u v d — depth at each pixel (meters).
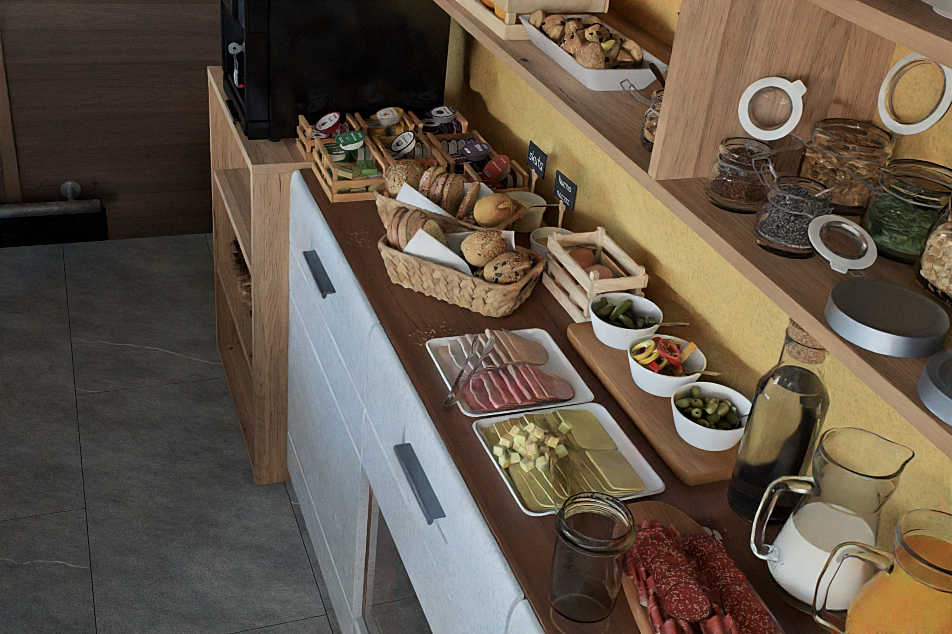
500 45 1.595
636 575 1.197
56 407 2.720
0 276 3.238
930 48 0.808
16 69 3.125
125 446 2.616
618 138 1.310
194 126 3.399
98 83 3.227
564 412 1.486
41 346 2.944
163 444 2.636
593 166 1.967
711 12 1.120
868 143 1.175
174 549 2.335
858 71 1.230
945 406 0.841
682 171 1.215
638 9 1.761
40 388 2.781
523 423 1.454
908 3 0.886
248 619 2.187
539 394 1.503
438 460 1.416
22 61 3.119
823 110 1.241
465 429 1.461
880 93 1.216
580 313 1.719
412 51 2.210
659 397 1.539
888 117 1.202
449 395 1.490
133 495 2.469
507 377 1.533
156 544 2.343
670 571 1.192
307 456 2.272
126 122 3.317
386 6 2.141
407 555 1.594
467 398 1.507
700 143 1.204
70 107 3.235
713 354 1.654
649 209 1.792
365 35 2.157
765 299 1.514
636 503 1.329
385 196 1.908
